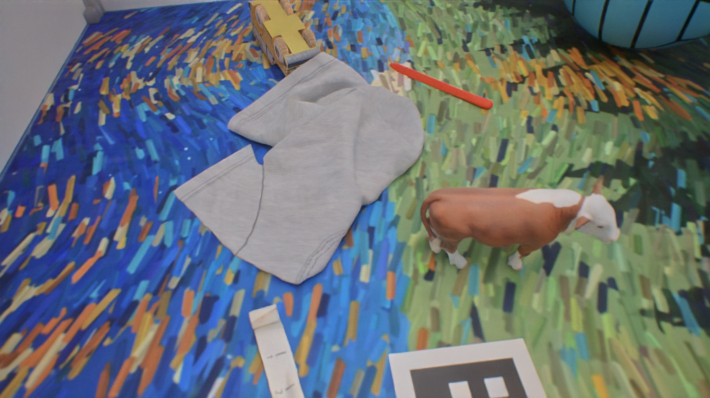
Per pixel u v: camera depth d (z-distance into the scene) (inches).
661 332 11.65
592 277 12.86
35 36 20.23
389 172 15.20
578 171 15.76
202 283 13.33
